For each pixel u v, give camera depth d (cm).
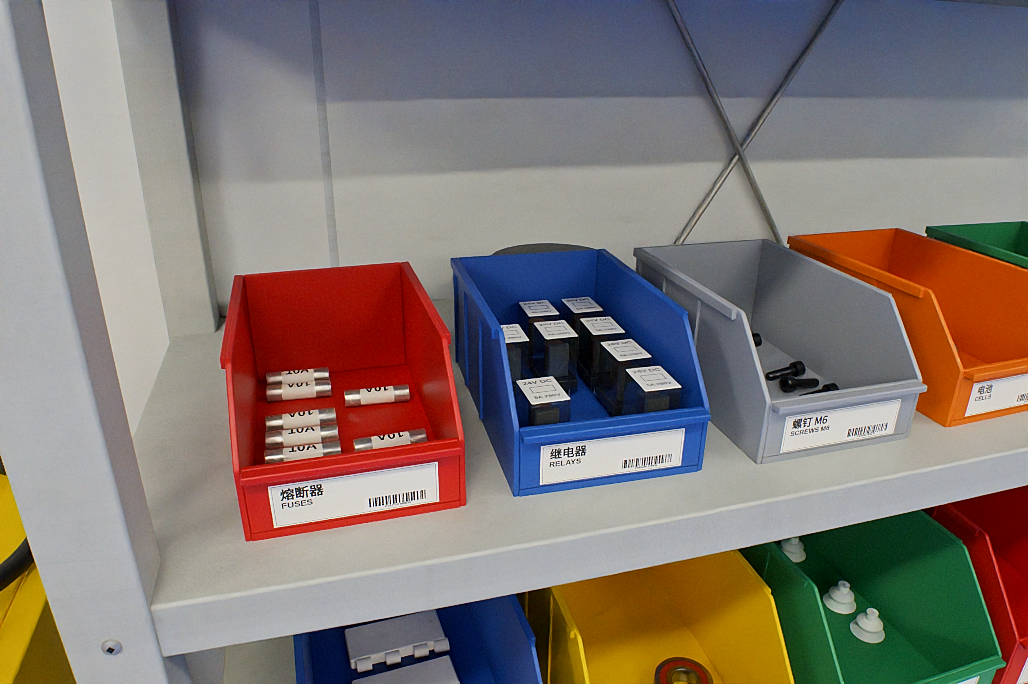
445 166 58.6
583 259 49.4
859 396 37.7
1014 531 70.6
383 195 58.1
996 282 48.2
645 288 42.3
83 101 49.7
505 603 52.0
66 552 26.1
